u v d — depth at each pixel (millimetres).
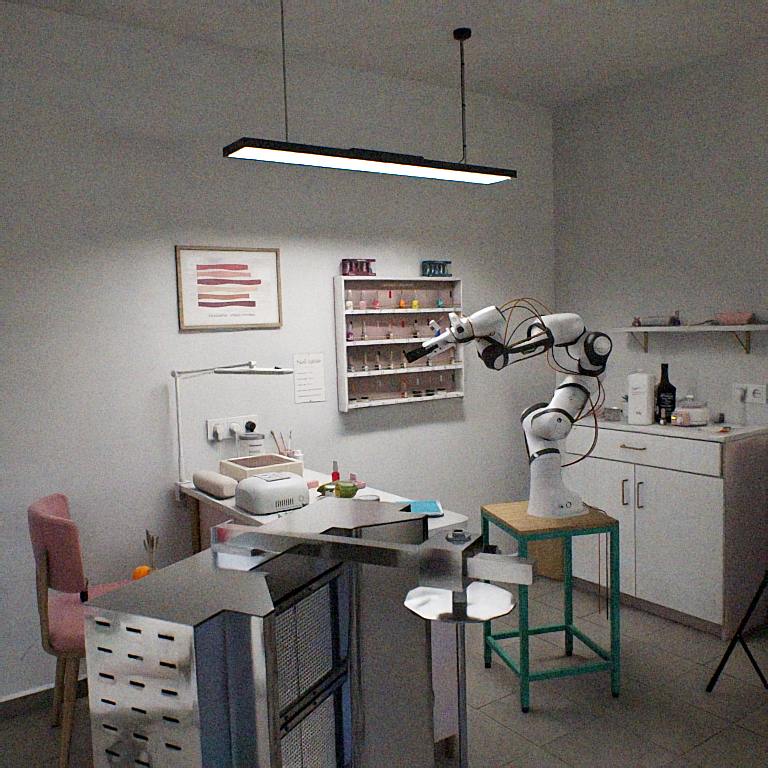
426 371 3627
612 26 2925
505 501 3989
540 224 4047
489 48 3126
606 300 3851
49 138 2626
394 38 2981
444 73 3427
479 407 3852
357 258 3385
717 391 3380
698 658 2916
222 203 3005
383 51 3122
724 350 3338
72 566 2176
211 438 3012
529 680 2554
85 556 2761
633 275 3705
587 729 2443
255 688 854
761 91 3116
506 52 3179
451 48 3112
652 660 2914
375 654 1224
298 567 1114
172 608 871
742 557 3100
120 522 2829
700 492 3080
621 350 3797
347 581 1199
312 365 3272
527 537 2515
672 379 3566
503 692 2707
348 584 1198
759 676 2580
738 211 3238
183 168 2907
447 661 2251
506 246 3910
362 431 3443
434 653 2220
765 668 2812
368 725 1227
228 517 2657
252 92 3057
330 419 3342
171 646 836
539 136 4013
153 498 2898
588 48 3160
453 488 3775
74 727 2557
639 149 3624
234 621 860
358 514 1273
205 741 837
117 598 909
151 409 2878
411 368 3506
